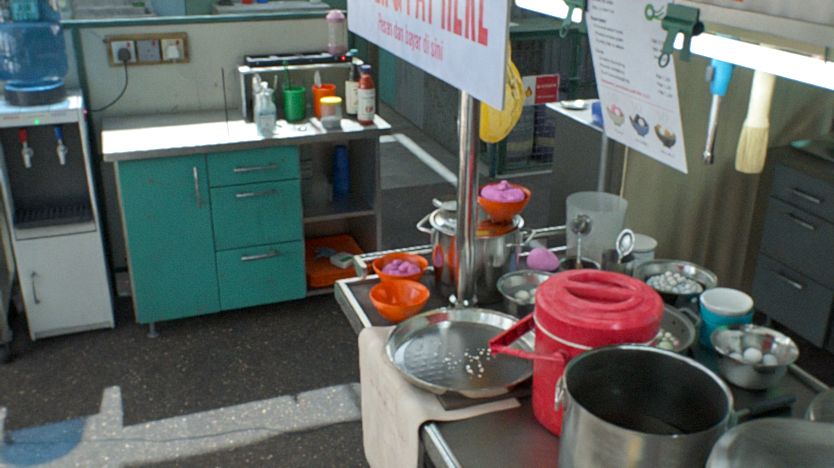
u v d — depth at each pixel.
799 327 3.268
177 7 6.829
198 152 3.117
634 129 1.265
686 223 3.352
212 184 3.213
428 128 6.314
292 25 3.595
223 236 3.307
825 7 0.845
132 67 3.427
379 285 1.994
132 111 3.492
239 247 3.349
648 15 1.114
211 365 3.225
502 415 1.602
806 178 3.137
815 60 1.030
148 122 3.384
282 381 3.122
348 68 3.754
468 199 1.857
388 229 4.541
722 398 1.291
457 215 1.886
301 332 3.471
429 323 1.892
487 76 0.648
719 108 1.275
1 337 3.169
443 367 1.725
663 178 3.204
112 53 3.374
